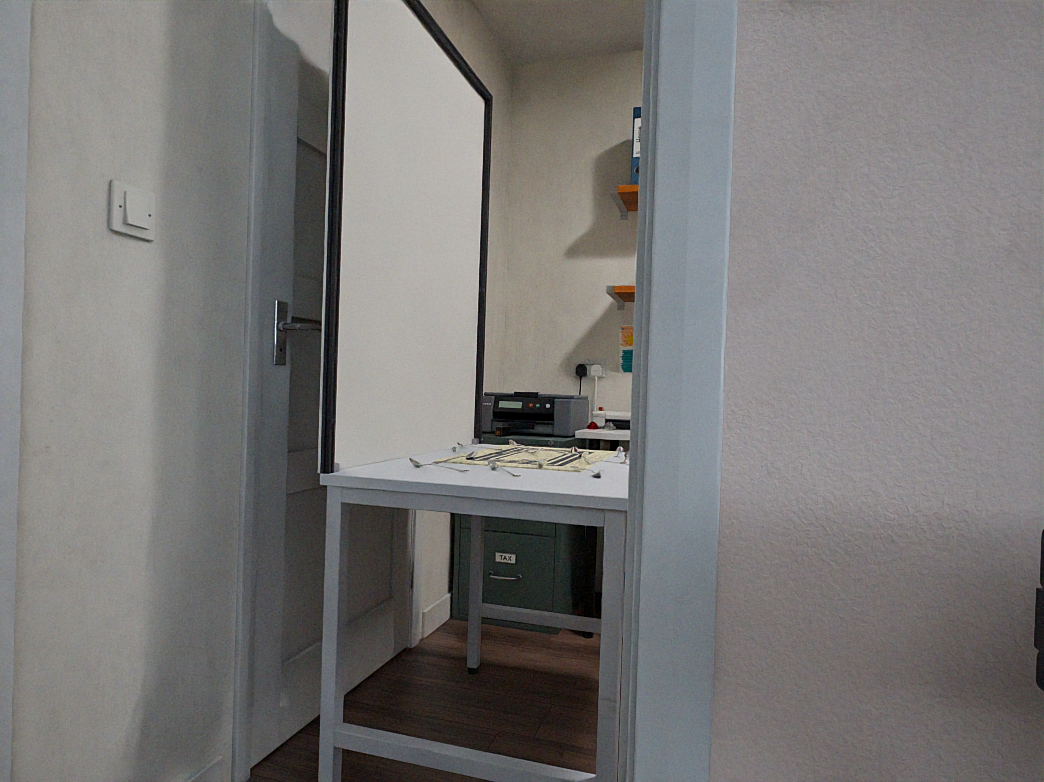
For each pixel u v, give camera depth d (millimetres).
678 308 448
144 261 1181
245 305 1429
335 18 1273
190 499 1302
